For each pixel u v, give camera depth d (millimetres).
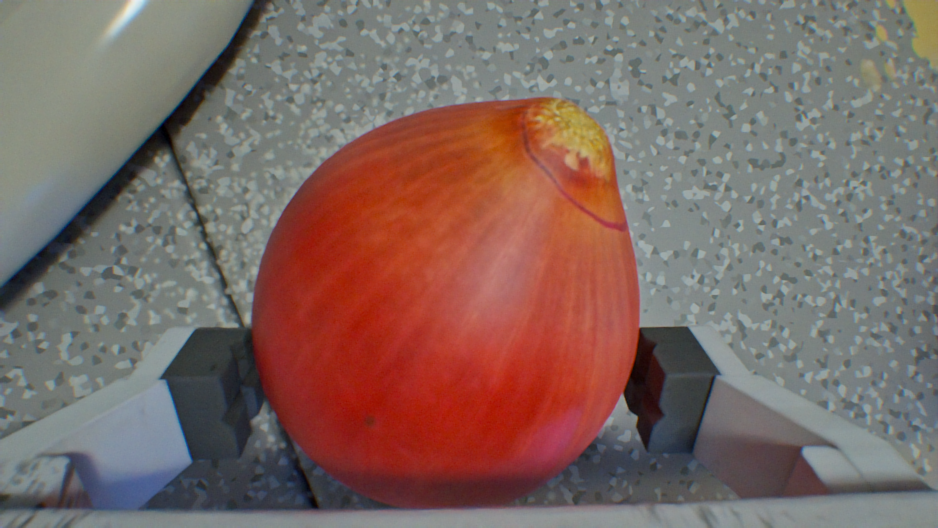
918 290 161
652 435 93
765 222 156
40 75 103
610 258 77
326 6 145
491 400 70
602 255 75
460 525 52
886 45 167
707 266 152
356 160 80
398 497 83
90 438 73
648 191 152
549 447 77
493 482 78
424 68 147
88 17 105
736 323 152
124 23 107
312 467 134
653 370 92
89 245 132
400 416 71
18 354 128
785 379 152
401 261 70
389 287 70
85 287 131
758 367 151
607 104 153
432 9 149
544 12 153
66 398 128
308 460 134
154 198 135
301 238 77
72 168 111
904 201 163
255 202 138
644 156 153
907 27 169
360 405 72
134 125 117
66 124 106
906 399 157
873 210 161
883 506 54
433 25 148
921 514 53
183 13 113
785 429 78
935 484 156
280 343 77
